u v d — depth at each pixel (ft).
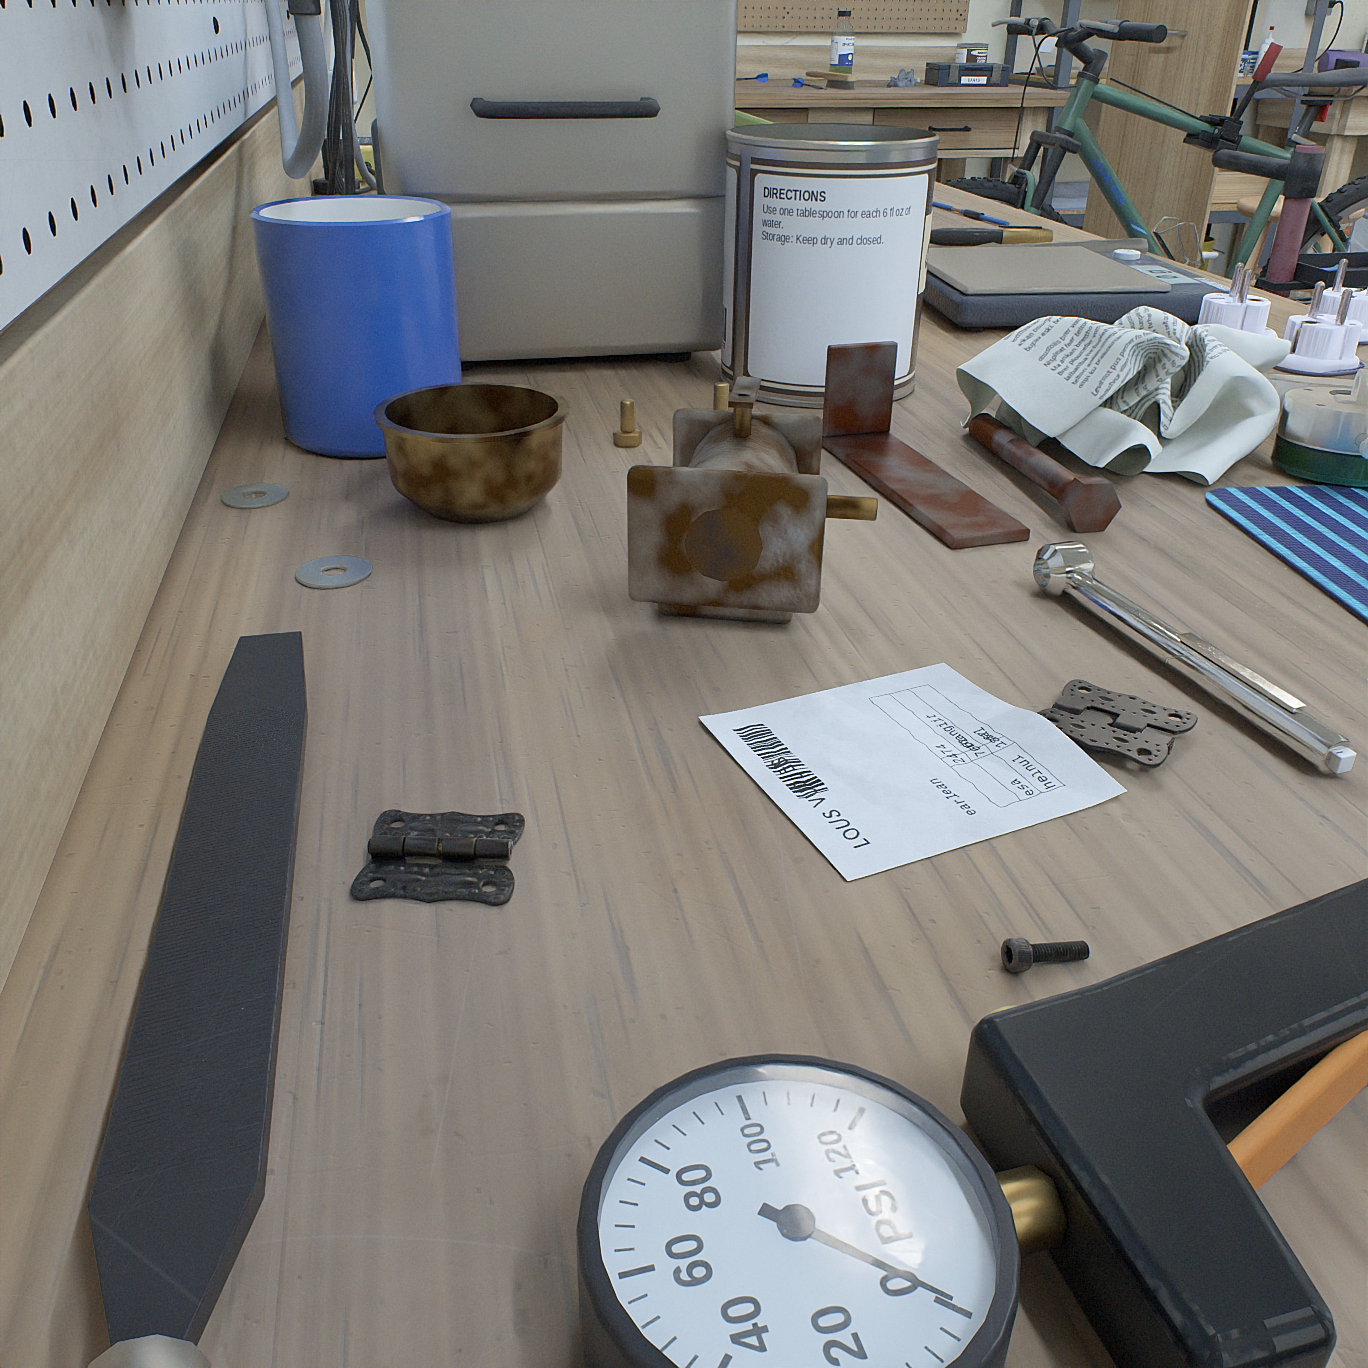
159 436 1.399
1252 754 1.066
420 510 1.554
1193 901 0.890
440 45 1.842
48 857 0.897
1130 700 1.113
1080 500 1.490
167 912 0.813
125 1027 0.769
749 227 1.889
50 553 0.967
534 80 1.891
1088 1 13.333
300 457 1.728
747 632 1.262
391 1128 0.703
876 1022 0.780
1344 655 1.232
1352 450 1.625
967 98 11.483
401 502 1.578
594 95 1.919
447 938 0.845
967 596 1.346
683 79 1.934
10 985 0.801
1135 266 2.685
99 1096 0.721
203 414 1.690
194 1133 0.645
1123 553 1.457
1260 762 1.055
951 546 1.460
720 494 1.187
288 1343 0.590
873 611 1.310
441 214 1.648
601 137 1.950
